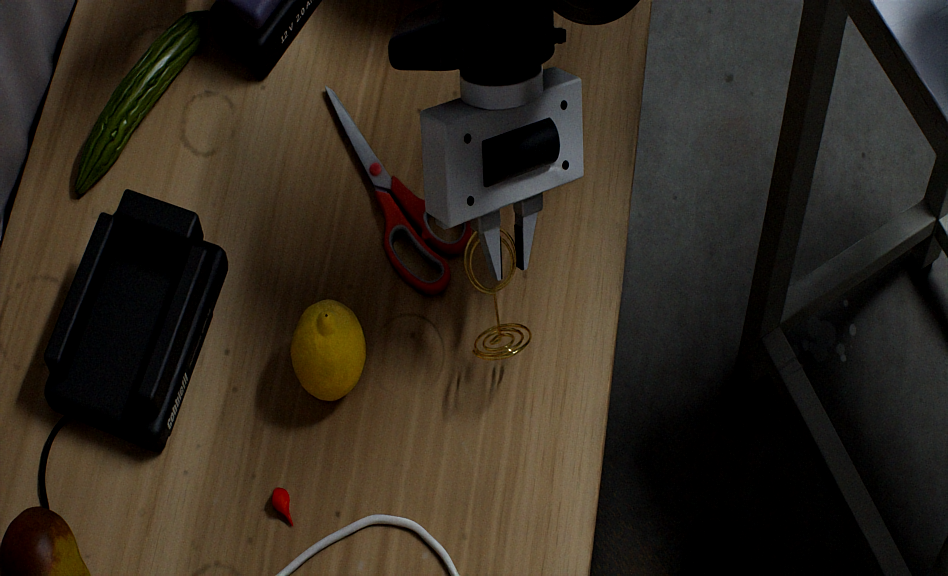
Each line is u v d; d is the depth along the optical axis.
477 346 1.254
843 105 2.447
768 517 2.147
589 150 1.332
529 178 1.149
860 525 1.985
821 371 2.242
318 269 1.292
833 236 2.341
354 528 1.184
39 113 1.415
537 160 1.134
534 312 1.266
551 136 1.137
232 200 1.326
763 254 1.996
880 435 2.193
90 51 1.406
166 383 1.205
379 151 1.341
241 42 1.357
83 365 1.227
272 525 1.194
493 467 1.207
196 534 1.193
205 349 1.264
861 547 2.001
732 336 2.274
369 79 1.376
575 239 1.294
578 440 1.214
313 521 1.194
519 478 1.202
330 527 1.191
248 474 1.213
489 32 1.077
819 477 2.170
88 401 1.213
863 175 2.387
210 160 1.345
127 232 1.266
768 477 2.174
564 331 1.257
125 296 1.254
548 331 1.257
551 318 1.262
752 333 2.130
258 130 1.357
